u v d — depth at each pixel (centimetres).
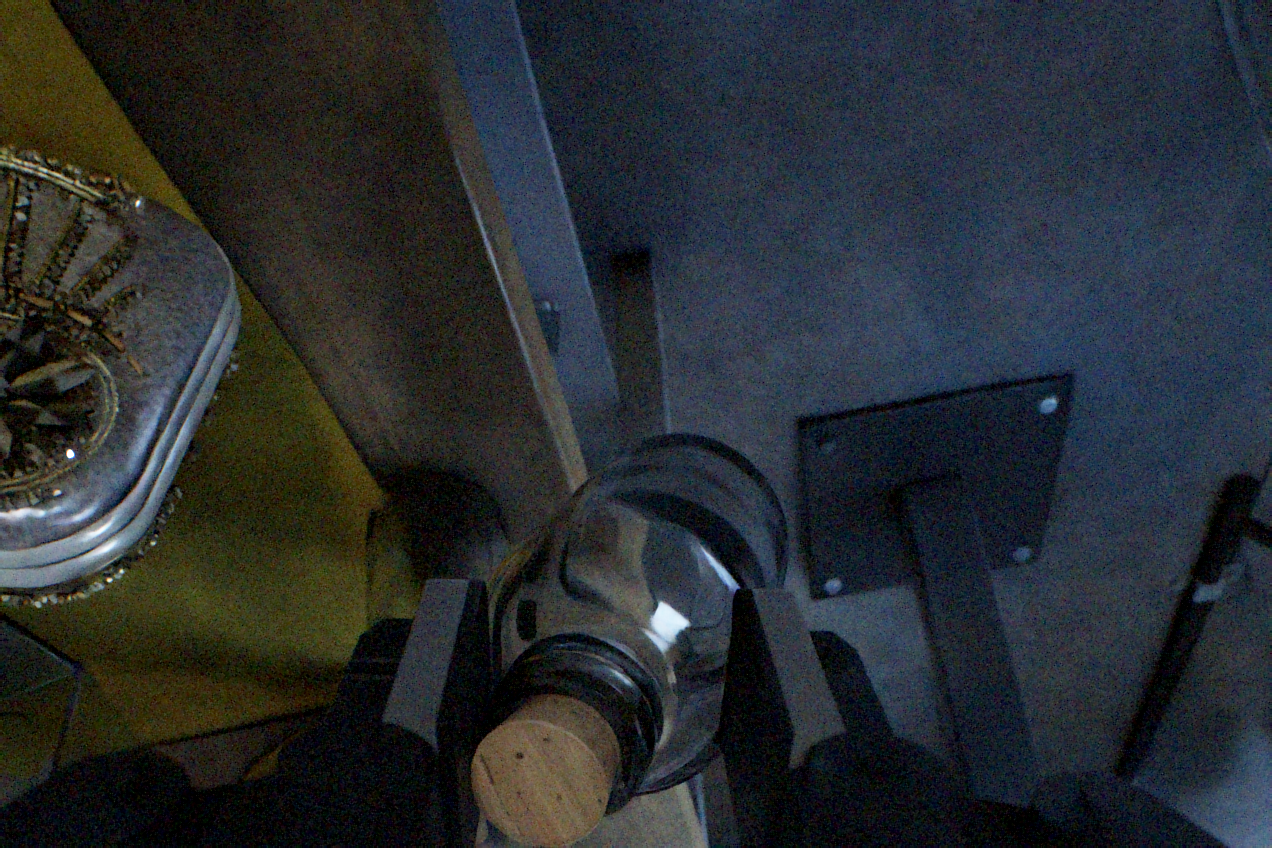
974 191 98.4
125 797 8.2
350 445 26.4
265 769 34.1
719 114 91.2
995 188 98.2
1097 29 87.9
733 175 96.2
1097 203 99.9
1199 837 8.5
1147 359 116.3
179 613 31.8
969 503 127.1
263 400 25.0
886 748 9.1
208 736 38.1
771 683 10.5
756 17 84.9
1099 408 122.4
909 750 9.4
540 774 10.8
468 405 25.7
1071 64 89.6
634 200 98.0
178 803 8.3
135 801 8.2
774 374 116.6
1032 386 117.9
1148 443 127.5
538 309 83.0
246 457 26.5
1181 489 134.7
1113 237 103.1
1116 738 189.8
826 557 141.8
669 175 96.0
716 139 93.2
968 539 124.7
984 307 109.8
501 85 68.8
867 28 86.0
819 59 87.7
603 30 85.1
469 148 21.1
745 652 11.8
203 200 20.8
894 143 94.1
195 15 18.2
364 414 25.8
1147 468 131.2
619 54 86.6
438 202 21.1
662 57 87.0
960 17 86.0
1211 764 199.9
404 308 23.3
